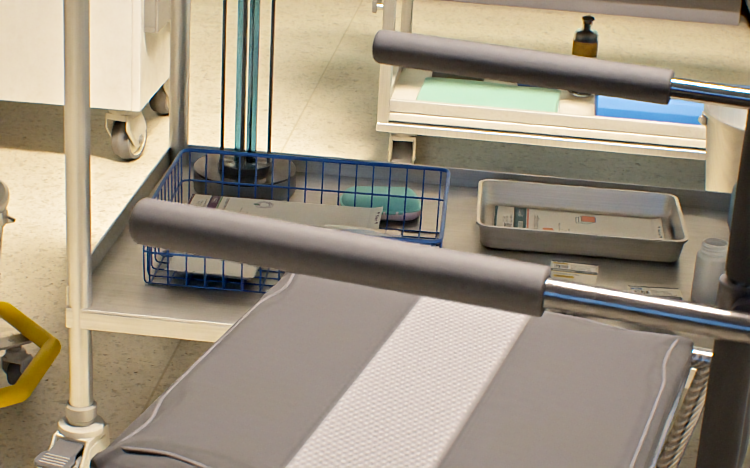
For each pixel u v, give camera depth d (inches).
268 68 170.53
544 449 53.95
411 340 61.21
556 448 54.06
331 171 105.19
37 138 145.67
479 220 94.67
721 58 185.04
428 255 43.82
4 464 92.44
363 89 165.33
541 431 55.11
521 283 43.00
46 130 147.88
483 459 53.11
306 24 188.37
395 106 135.76
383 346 60.64
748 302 42.39
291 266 44.89
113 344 107.72
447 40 64.58
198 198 96.20
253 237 45.00
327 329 61.70
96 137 146.80
